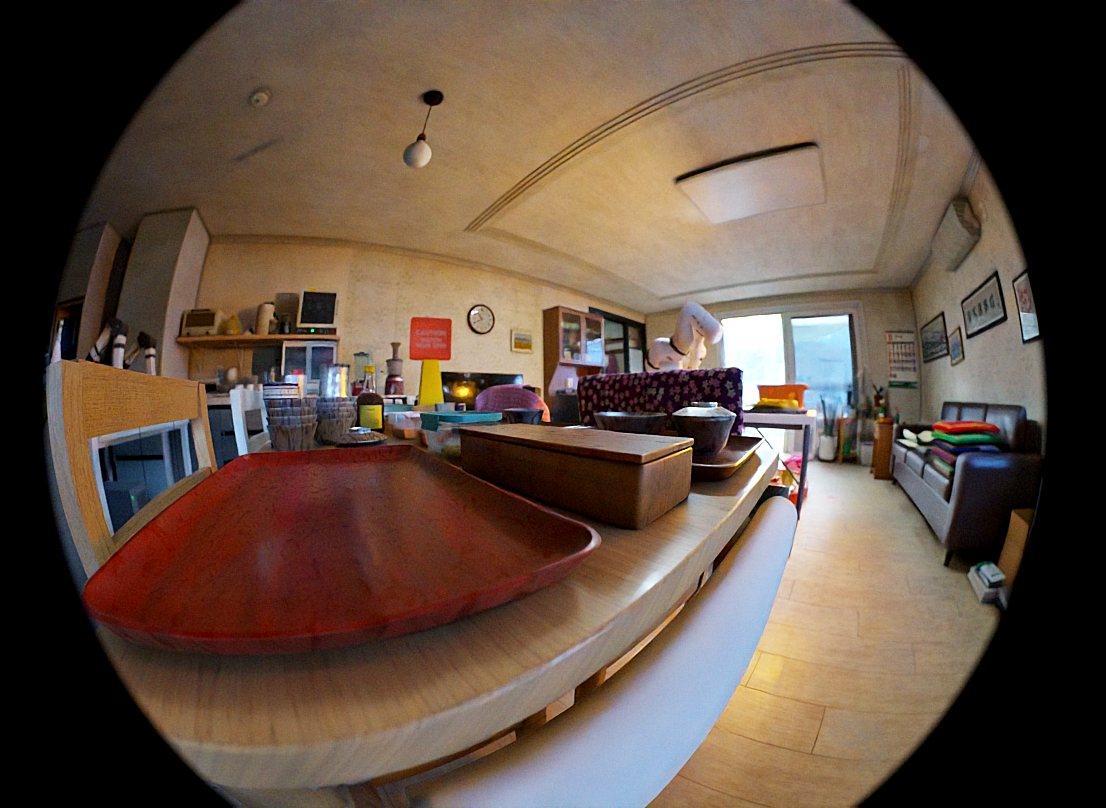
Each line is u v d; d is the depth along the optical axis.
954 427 0.542
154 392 0.157
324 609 0.094
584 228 2.462
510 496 0.232
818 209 1.428
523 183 1.791
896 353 2.141
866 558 0.858
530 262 3.235
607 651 0.114
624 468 0.218
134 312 0.649
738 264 2.813
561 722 0.094
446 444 0.638
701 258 2.837
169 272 0.843
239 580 0.088
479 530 0.203
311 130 0.875
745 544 0.243
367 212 1.878
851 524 1.243
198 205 0.877
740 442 0.503
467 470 0.392
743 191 1.498
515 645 0.101
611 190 1.860
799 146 0.927
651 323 5.315
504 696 0.076
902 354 2.062
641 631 0.133
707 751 0.341
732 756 0.296
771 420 1.249
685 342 1.138
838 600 0.698
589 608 0.126
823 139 0.772
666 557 0.168
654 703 0.095
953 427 0.549
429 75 0.784
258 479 0.254
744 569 0.199
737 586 0.179
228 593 0.074
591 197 1.970
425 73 0.766
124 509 0.375
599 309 4.545
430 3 0.376
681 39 0.541
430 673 0.080
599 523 0.231
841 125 0.594
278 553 0.126
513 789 0.052
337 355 2.205
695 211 1.979
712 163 1.368
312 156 1.079
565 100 1.037
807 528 1.393
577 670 0.100
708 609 0.161
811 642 0.568
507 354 3.516
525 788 0.053
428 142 1.275
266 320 1.655
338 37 0.385
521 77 0.876
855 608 0.601
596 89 0.946
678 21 0.447
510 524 0.208
